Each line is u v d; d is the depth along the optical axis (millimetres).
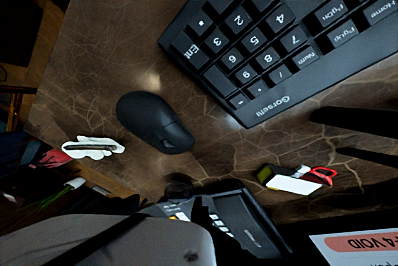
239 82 96
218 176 188
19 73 1031
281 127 132
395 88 100
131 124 115
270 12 77
